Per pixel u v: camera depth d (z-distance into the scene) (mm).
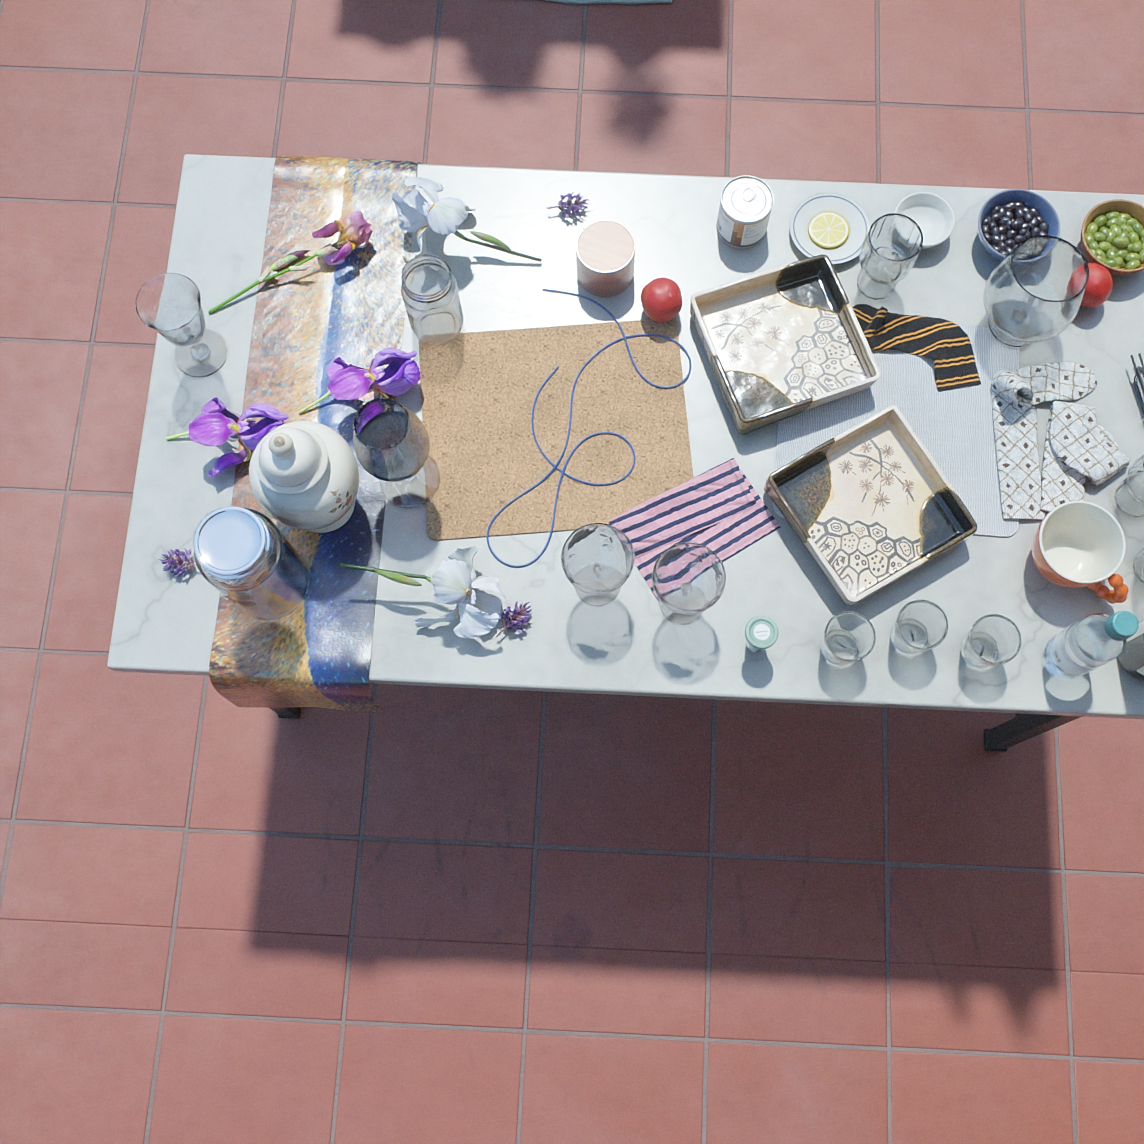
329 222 1943
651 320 1899
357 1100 2325
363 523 1818
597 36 2921
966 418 1858
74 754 2488
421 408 1865
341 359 1843
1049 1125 2316
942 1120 2318
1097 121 2865
